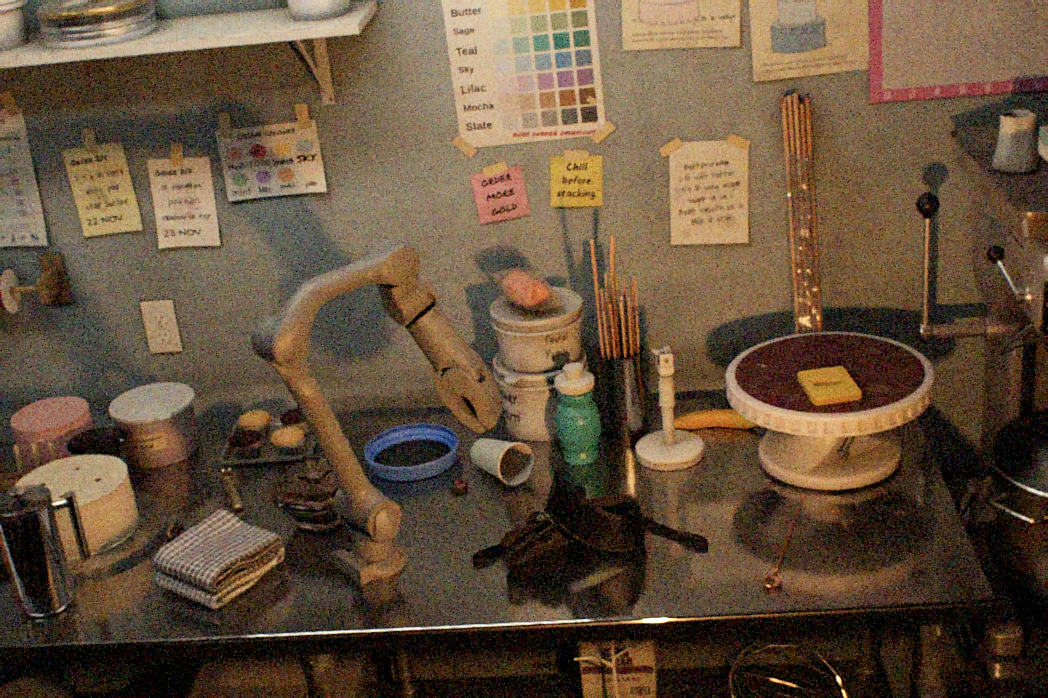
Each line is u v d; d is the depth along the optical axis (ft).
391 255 7.304
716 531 7.886
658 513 8.123
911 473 8.243
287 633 7.397
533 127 9.023
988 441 9.305
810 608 7.139
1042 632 8.401
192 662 10.947
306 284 7.141
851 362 8.345
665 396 8.522
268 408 9.982
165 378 9.932
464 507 8.404
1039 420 8.664
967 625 8.541
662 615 7.213
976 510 8.395
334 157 9.189
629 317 8.483
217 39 8.131
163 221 9.422
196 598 7.674
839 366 8.221
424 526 8.250
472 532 8.136
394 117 9.055
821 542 7.677
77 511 7.737
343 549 8.105
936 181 9.014
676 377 9.694
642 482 8.464
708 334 9.548
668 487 8.379
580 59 8.824
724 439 8.849
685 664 10.677
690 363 9.645
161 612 7.692
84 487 8.297
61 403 9.511
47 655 7.525
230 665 9.977
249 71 8.985
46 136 9.243
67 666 11.039
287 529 8.373
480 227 9.329
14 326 9.834
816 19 8.632
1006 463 8.653
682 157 9.044
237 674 9.872
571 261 9.390
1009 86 8.719
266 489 8.847
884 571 7.366
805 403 7.928
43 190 9.402
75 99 9.127
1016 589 8.822
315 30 8.076
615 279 9.424
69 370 9.952
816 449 8.246
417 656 10.793
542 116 8.990
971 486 8.585
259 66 8.967
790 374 8.281
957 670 10.383
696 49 8.759
